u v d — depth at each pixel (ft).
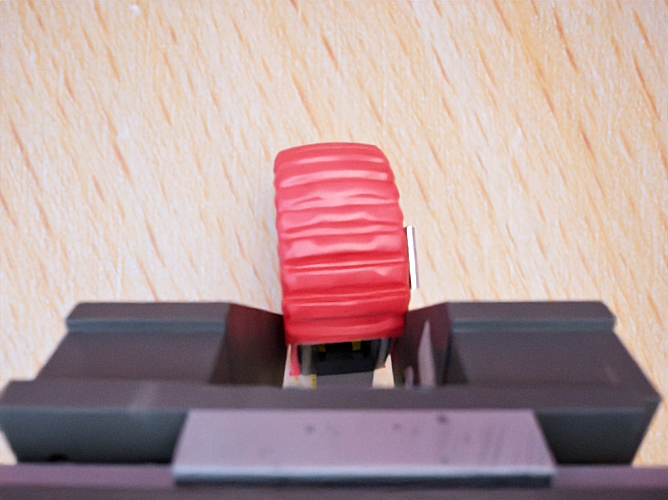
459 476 0.171
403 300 0.412
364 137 0.668
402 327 0.422
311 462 0.173
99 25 0.656
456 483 0.173
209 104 0.658
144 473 0.190
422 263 0.663
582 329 0.249
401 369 0.446
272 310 0.648
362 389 0.202
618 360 0.230
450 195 0.671
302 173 0.435
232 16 0.667
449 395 0.198
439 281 0.663
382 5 0.681
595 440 0.199
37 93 0.646
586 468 0.189
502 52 0.687
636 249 0.682
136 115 0.652
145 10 0.661
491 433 0.182
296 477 0.172
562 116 0.687
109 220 0.642
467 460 0.172
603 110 0.691
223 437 0.182
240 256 0.649
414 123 0.674
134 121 0.651
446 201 0.670
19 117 0.642
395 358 0.492
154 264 0.642
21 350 0.626
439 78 0.679
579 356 0.233
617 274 0.679
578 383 0.218
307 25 0.673
